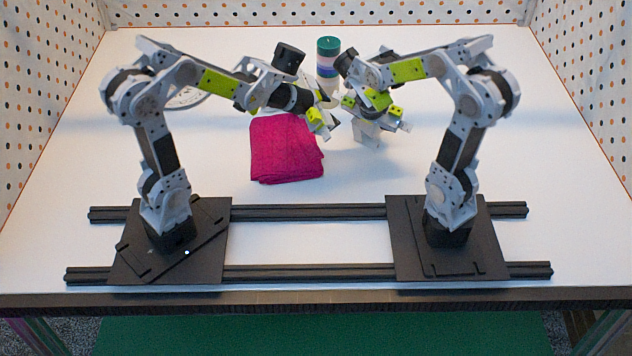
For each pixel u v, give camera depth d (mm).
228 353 1576
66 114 1427
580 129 1374
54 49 1389
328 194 1214
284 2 1691
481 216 1119
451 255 1036
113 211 1148
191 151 1320
